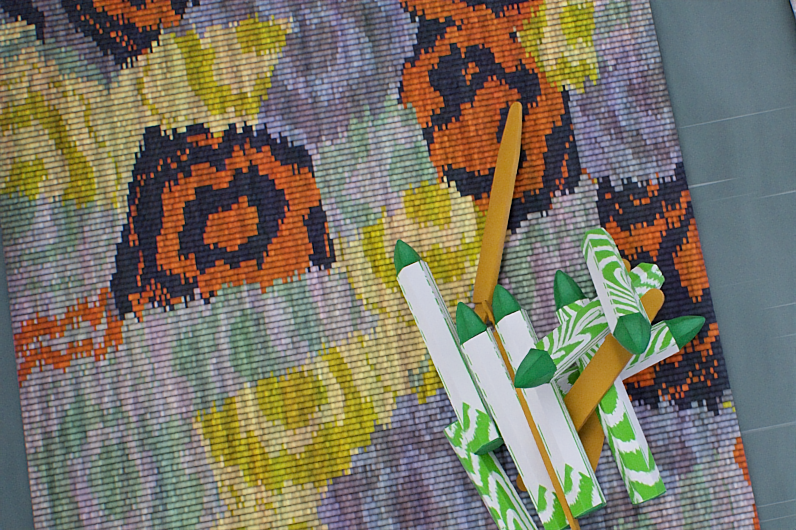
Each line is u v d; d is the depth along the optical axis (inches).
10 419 18.99
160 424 18.88
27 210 19.45
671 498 18.70
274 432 18.86
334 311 19.19
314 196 19.50
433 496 18.70
